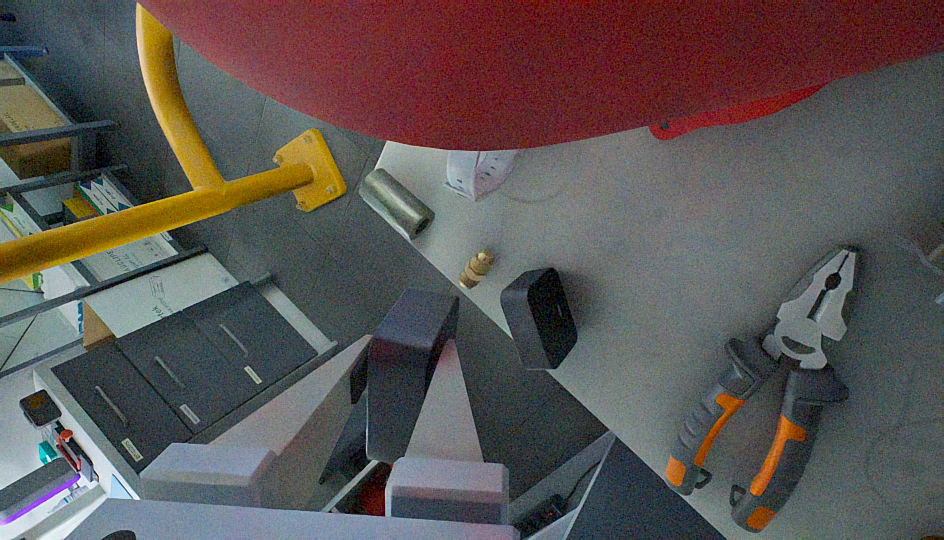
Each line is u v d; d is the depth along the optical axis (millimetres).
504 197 360
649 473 1238
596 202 326
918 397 272
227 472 109
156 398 1559
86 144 2221
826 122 249
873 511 306
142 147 2253
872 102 238
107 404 1488
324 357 2009
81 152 2240
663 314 330
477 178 325
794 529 337
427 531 96
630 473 1210
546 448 1634
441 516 106
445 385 162
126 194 2263
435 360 185
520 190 351
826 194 260
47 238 1101
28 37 2430
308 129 1634
